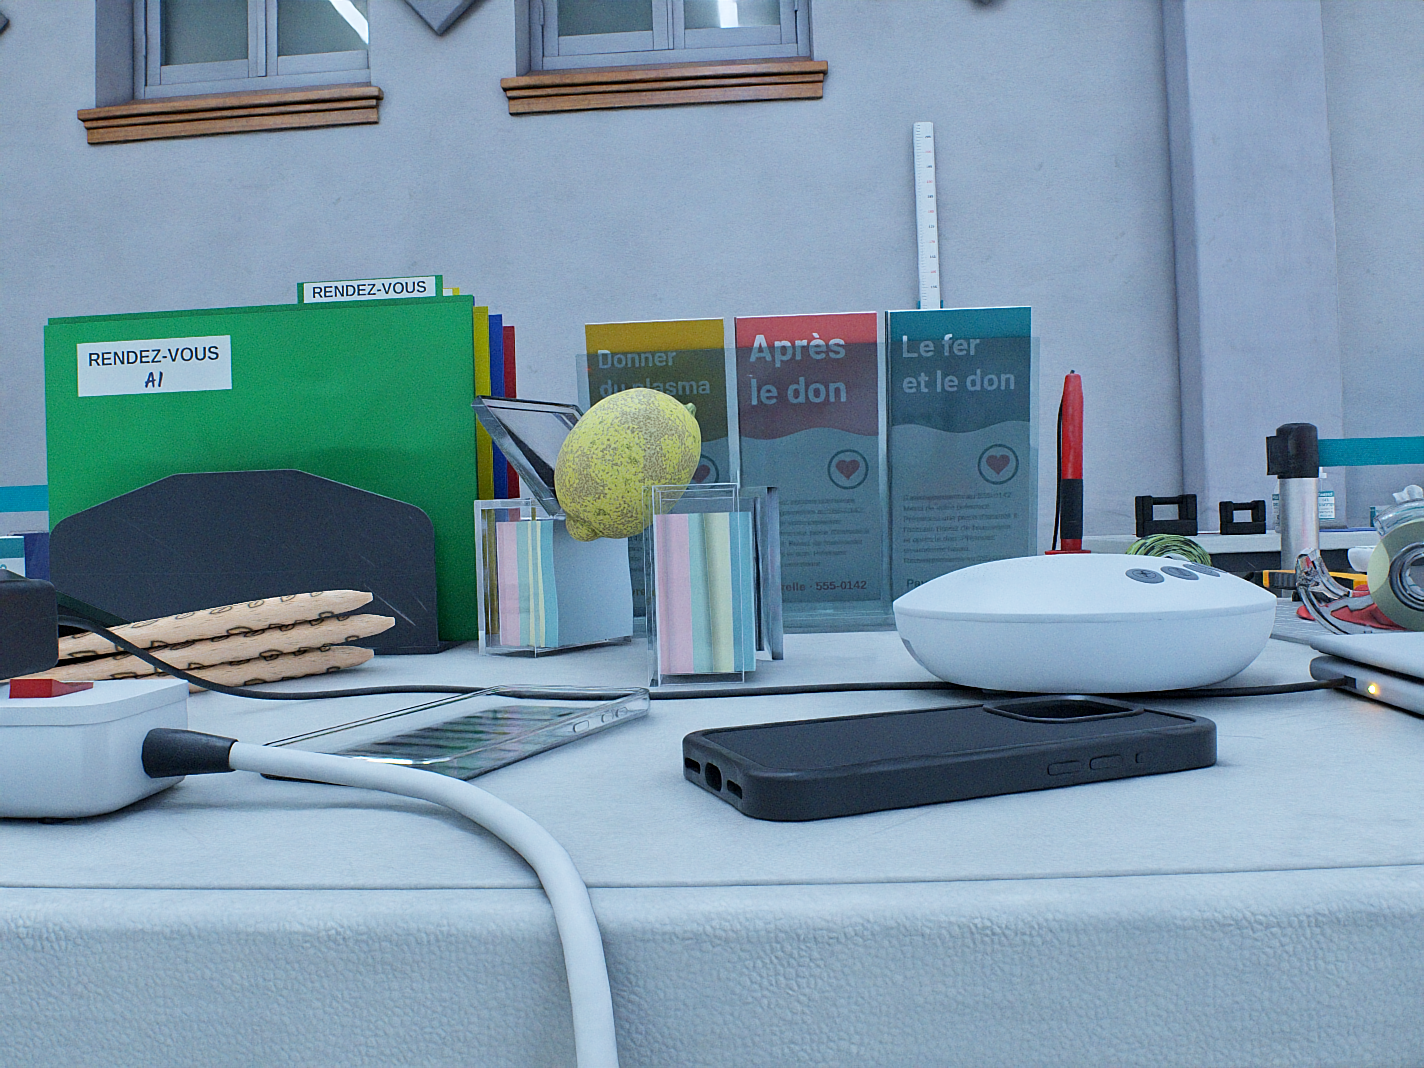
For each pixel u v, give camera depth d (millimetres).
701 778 342
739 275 3994
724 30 4260
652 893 250
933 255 3895
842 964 240
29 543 3109
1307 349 3683
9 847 292
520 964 243
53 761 312
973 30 3945
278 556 750
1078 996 237
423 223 4049
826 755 326
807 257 3981
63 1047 249
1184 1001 236
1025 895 243
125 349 788
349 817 319
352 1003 245
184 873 267
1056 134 3934
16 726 313
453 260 4044
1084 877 250
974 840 277
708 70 3943
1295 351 3685
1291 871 247
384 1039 245
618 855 275
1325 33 3883
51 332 791
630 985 242
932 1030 239
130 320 788
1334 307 3677
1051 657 443
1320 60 3671
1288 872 246
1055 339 3941
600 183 4016
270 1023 246
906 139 3961
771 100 3983
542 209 4027
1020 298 3946
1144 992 237
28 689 331
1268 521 3694
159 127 4077
